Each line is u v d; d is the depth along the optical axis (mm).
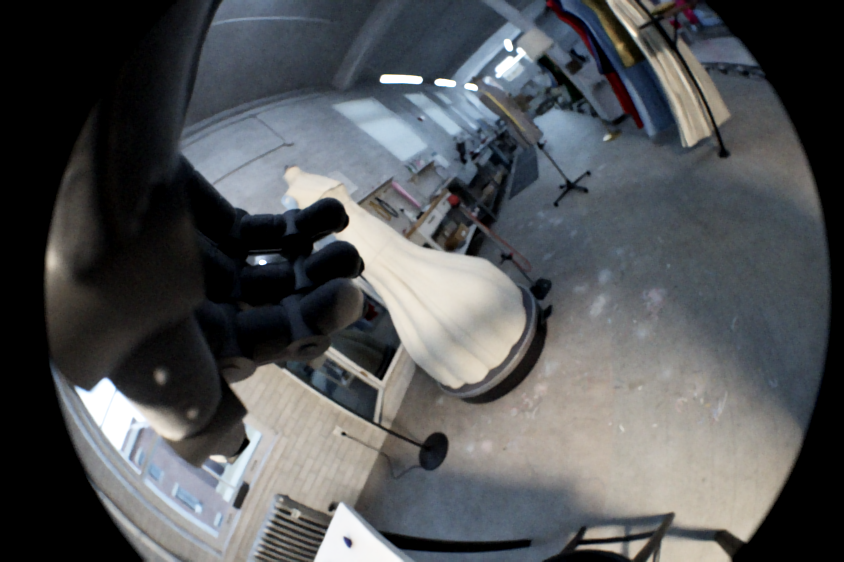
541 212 2317
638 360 708
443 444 1257
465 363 1133
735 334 363
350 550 233
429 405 1691
